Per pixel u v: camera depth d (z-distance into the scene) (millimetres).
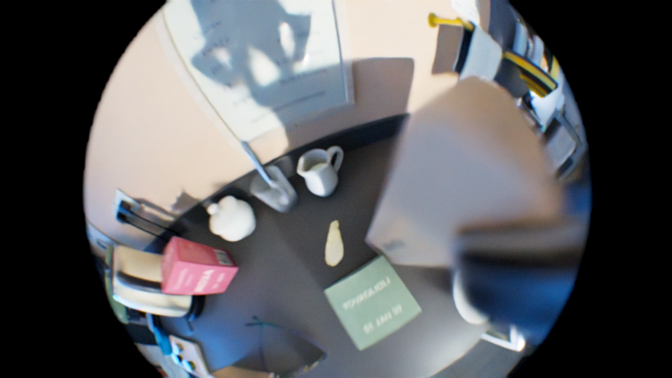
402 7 75
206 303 144
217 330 113
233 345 101
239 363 78
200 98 93
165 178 136
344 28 96
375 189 239
